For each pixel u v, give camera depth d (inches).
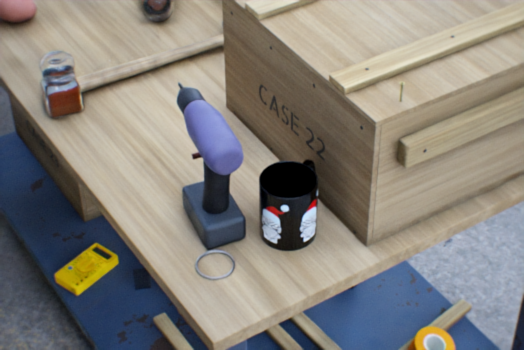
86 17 79.18
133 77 73.28
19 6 77.15
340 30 61.19
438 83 57.17
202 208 60.43
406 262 92.35
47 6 80.40
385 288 90.03
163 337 86.09
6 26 78.32
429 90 56.69
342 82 56.50
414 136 56.50
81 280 89.88
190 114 57.72
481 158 61.71
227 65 68.08
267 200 58.41
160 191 64.24
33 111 70.42
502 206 63.68
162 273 59.01
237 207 60.53
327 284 58.29
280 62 61.53
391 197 59.06
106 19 78.95
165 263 59.60
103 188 64.49
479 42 60.15
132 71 72.63
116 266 92.24
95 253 92.16
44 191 99.78
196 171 65.63
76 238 94.93
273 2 62.67
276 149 66.21
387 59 58.10
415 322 87.11
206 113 57.21
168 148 67.36
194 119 57.23
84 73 73.69
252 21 62.77
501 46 59.83
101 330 86.70
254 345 85.38
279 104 63.60
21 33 77.59
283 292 57.86
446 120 57.53
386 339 85.76
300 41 60.36
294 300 57.41
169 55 73.67
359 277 59.34
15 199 98.96
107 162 66.36
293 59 60.02
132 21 78.72
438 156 59.29
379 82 57.28
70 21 78.78
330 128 59.14
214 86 72.41
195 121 57.11
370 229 59.70
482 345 85.21
